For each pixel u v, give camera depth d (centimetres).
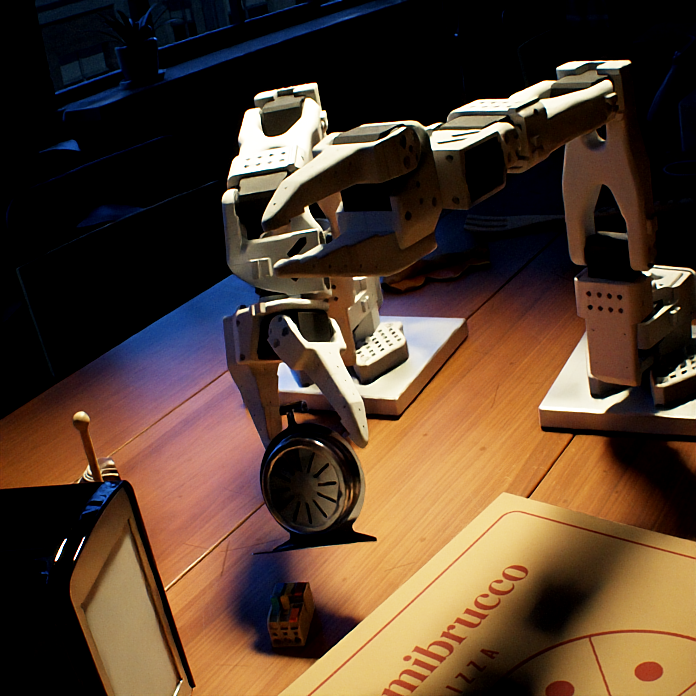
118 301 160.7
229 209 64.6
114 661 47.3
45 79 278.4
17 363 259.9
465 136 51.0
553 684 47.3
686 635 48.3
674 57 154.0
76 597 44.1
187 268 169.5
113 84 310.4
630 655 47.9
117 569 49.2
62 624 43.7
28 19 270.5
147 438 89.5
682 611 50.0
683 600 50.8
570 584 54.1
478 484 72.9
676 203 118.4
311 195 45.1
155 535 74.3
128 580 50.3
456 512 70.1
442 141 50.8
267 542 71.0
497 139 51.3
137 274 163.3
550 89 65.3
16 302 213.7
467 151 49.3
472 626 52.5
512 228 122.2
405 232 48.2
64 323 152.0
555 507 61.1
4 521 48.0
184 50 335.6
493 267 113.0
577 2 409.0
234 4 357.3
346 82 379.0
